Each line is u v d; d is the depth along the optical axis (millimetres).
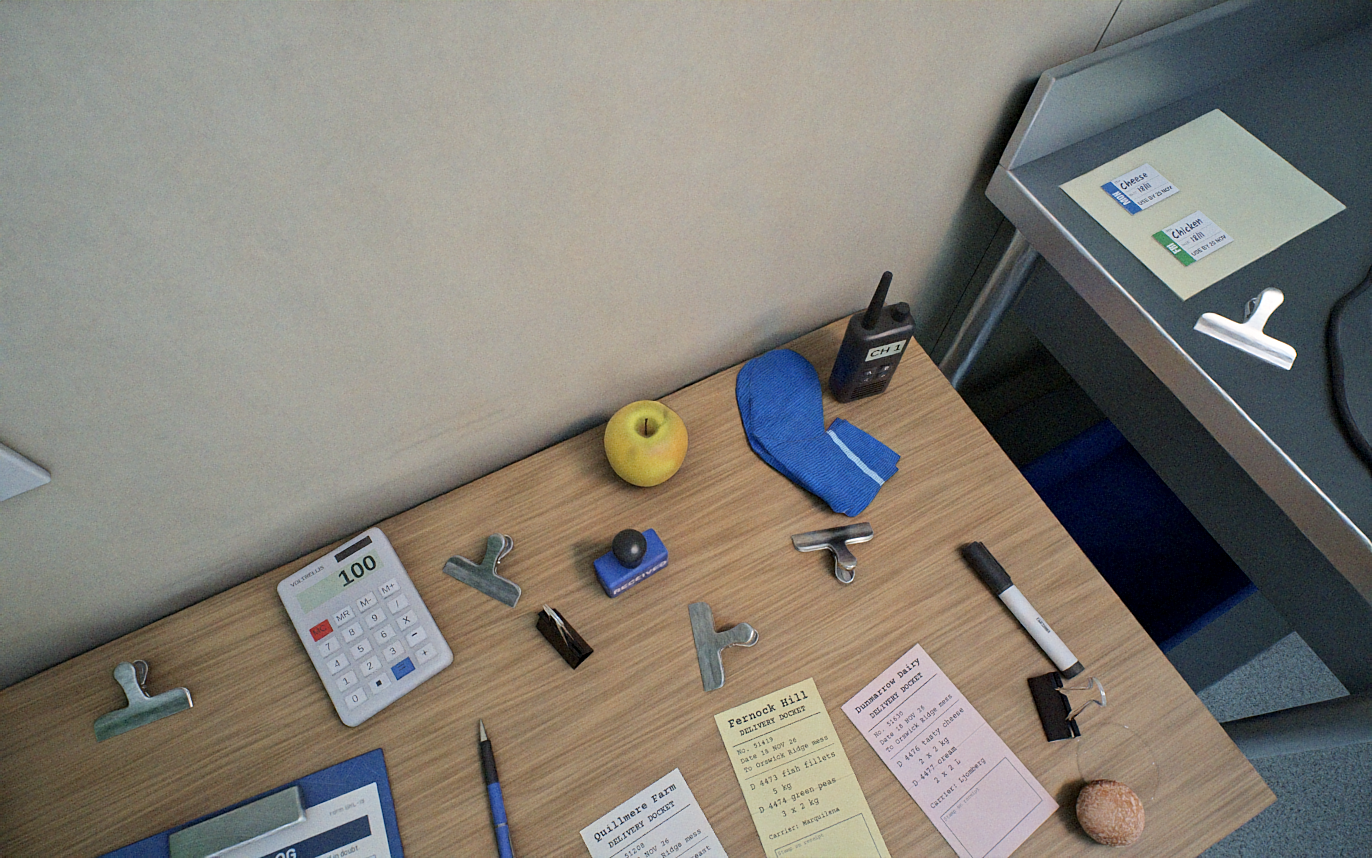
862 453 760
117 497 566
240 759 634
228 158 400
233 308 478
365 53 389
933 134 680
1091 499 1294
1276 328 644
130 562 635
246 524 669
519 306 606
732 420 783
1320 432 599
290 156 415
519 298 598
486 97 442
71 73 336
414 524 730
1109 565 1241
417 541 722
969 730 646
